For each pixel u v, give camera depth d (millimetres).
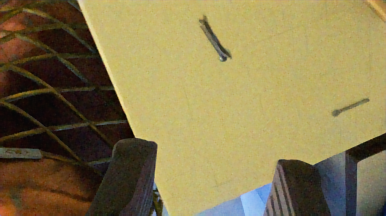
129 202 103
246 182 341
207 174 323
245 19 261
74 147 920
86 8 227
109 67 251
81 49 806
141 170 116
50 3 703
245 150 322
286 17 270
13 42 758
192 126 293
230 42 267
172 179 314
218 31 260
